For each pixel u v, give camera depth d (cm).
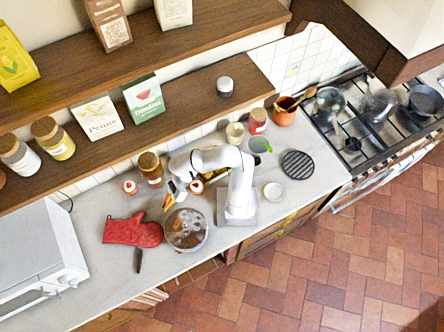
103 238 145.9
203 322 212.3
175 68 121.6
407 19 82.1
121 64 82.9
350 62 186.1
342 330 208.8
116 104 119.3
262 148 151.3
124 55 84.4
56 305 134.4
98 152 109.8
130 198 157.5
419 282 222.0
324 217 245.9
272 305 217.0
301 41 144.9
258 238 187.2
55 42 87.4
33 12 77.8
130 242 144.9
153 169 142.4
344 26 100.8
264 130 175.6
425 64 93.4
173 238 139.1
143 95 104.5
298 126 176.7
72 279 129.5
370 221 244.0
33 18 79.1
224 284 223.7
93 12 73.1
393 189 256.2
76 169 106.8
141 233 146.6
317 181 161.3
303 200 156.6
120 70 81.9
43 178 105.3
